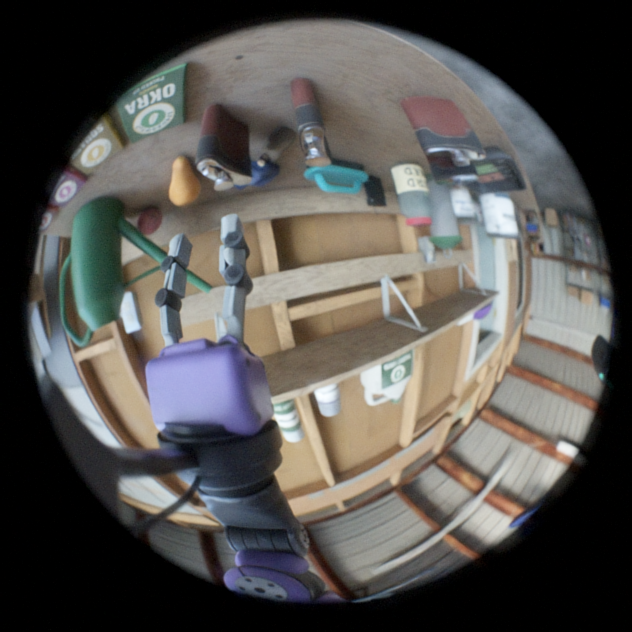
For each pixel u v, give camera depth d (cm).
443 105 9.1
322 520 121.8
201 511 53.6
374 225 72.4
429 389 109.4
